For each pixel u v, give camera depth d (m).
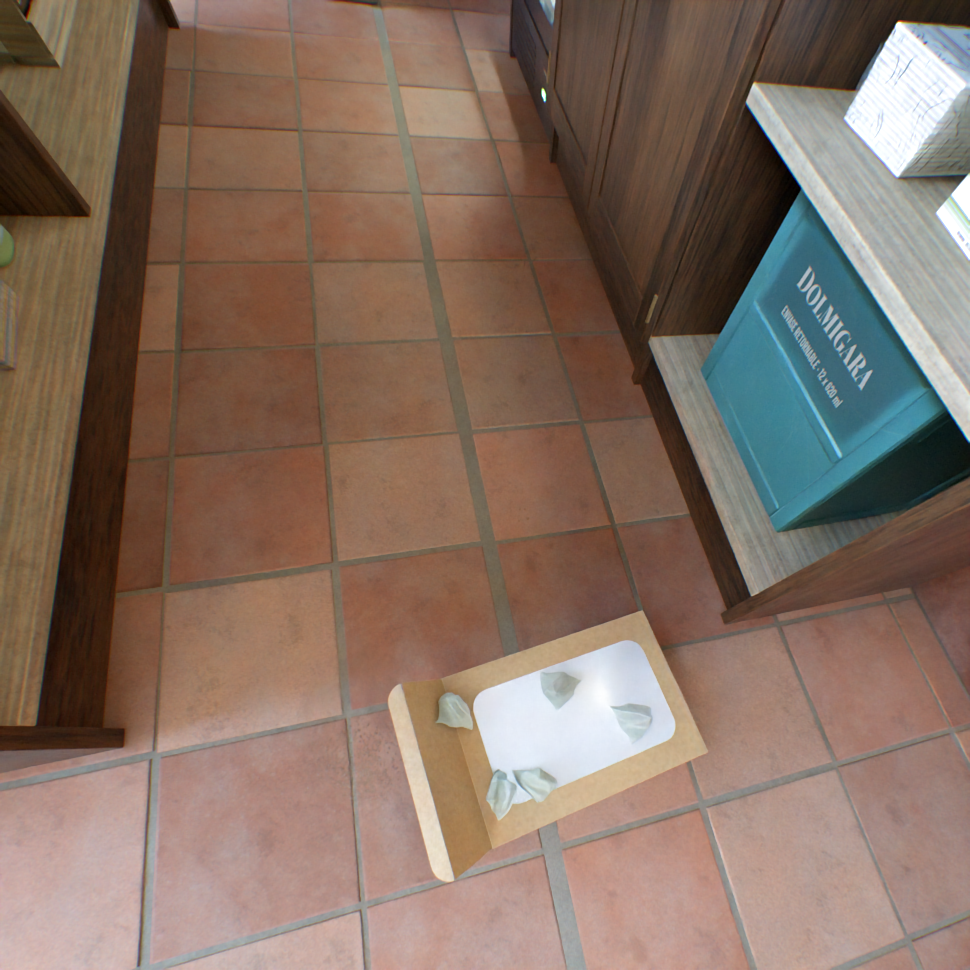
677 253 0.681
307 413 0.798
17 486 0.539
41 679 0.485
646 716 0.560
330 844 0.571
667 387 0.802
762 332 0.636
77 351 0.620
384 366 0.862
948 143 0.447
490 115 1.227
